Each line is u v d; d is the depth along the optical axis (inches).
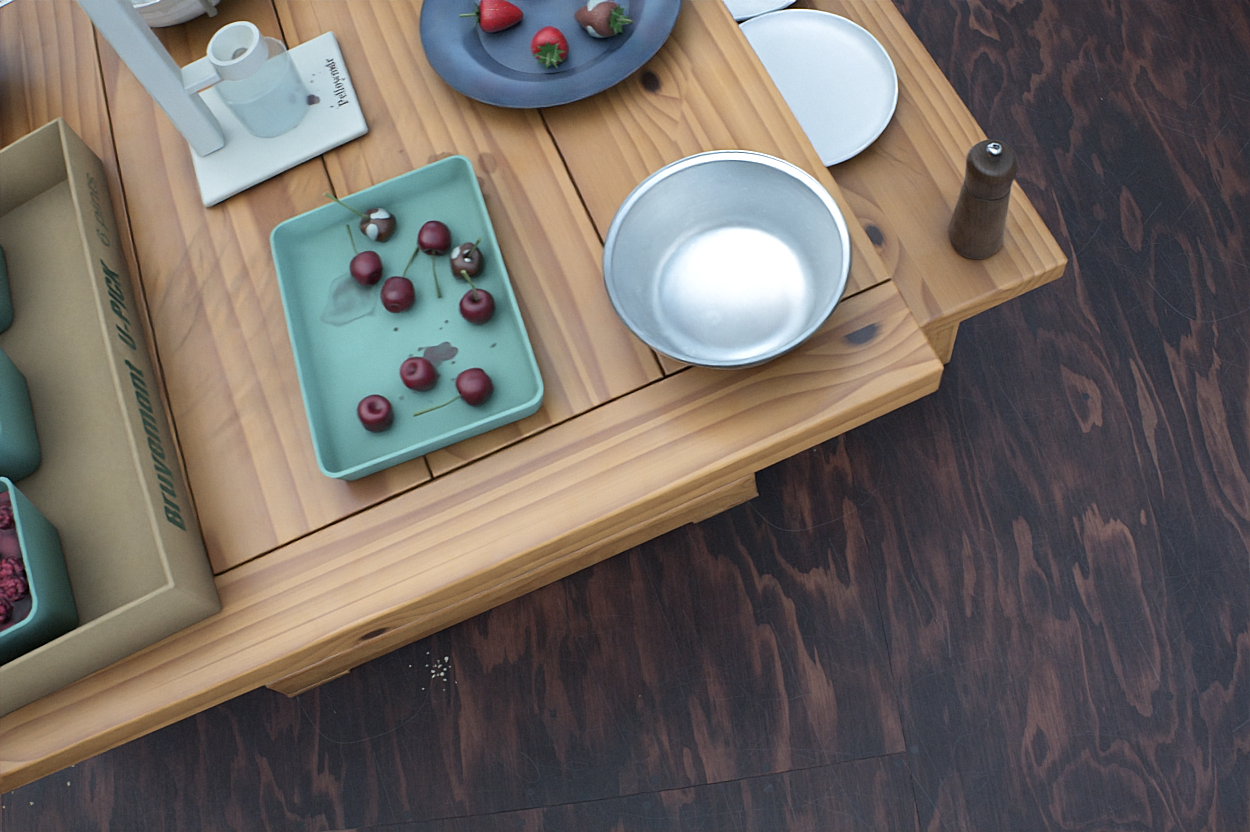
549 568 55.51
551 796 54.37
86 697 27.93
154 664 28.03
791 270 29.53
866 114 44.65
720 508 57.84
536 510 28.25
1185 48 65.11
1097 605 54.27
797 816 52.63
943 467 57.81
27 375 31.56
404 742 56.18
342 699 57.36
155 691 27.76
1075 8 67.06
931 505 57.19
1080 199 62.27
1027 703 53.08
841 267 27.01
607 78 31.77
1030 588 55.03
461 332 30.11
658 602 57.20
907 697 53.96
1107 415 57.64
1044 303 60.30
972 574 55.67
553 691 56.23
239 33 30.88
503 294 30.18
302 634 27.84
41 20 37.26
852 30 45.82
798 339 26.43
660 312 29.46
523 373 29.40
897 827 51.84
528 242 31.02
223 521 29.22
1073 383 58.49
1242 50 64.62
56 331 31.97
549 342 29.85
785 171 28.13
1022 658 53.88
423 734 56.22
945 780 52.32
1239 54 64.54
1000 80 65.73
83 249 32.92
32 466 29.89
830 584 56.42
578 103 32.51
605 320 29.88
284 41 35.06
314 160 33.04
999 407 58.56
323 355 30.40
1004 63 66.14
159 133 34.34
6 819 57.03
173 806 56.31
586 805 54.03
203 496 29.55
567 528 27.99
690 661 55.93
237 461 29.79
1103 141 63.43
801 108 45.12
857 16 46.93
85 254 29.87
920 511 57.15
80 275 32.58
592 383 29.28
